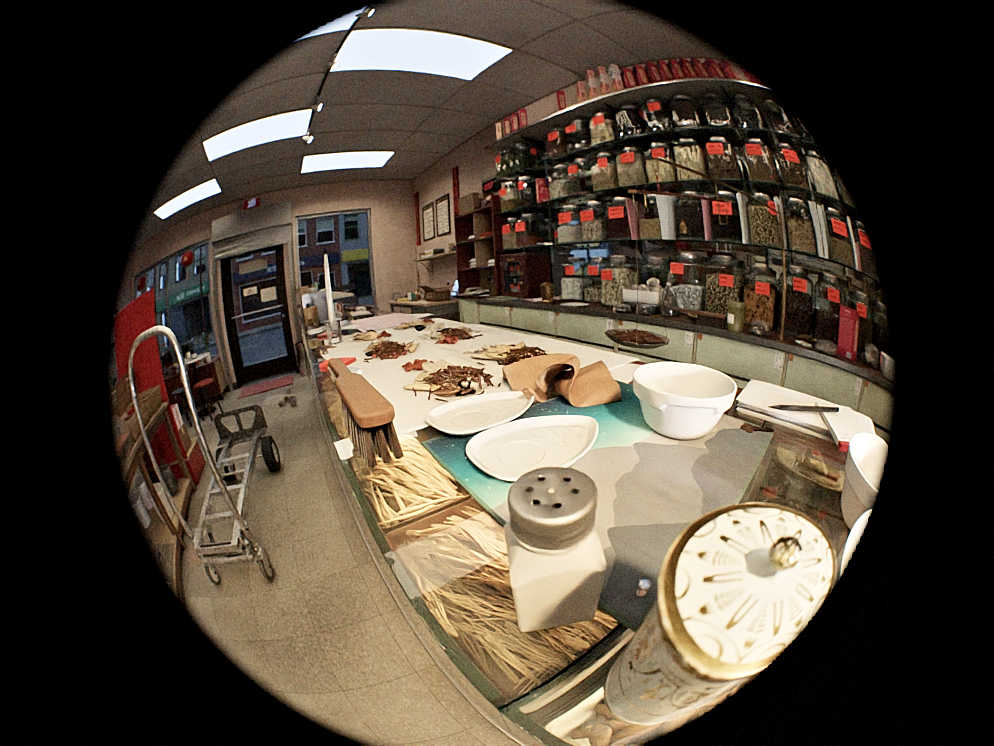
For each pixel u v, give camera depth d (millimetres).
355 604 966
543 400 464
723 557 72
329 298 986
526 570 127
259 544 1170
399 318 1495
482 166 3144
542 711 188
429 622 438
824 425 261
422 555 431
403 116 2337
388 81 1604
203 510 964
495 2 692
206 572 735
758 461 262
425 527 471
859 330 712
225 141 1310
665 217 1499
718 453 293
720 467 269
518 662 233
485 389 535
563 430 372
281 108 1377
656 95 1235
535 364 519
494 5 733
